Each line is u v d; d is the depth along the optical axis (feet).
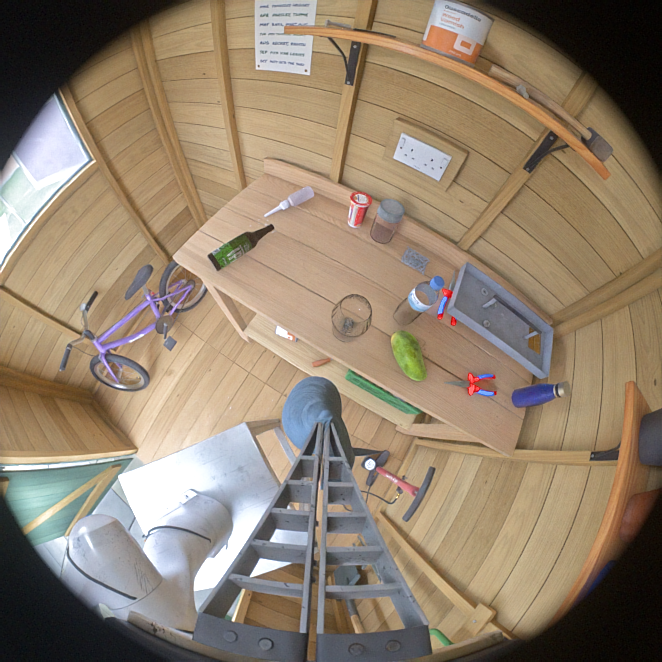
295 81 1.610
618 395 1.137
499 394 2.097
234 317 3.592
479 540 1.717
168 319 4.235
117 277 3.610
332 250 2.407
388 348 2.124
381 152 2.007
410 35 0.878
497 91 0.682
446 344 2.206
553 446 1.637
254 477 1.688
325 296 2.223
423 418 4.729
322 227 2.500
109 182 2.360
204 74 1.693
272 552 0.237
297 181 2.653
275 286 2.201
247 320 5.004
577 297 1.894
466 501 2.329
